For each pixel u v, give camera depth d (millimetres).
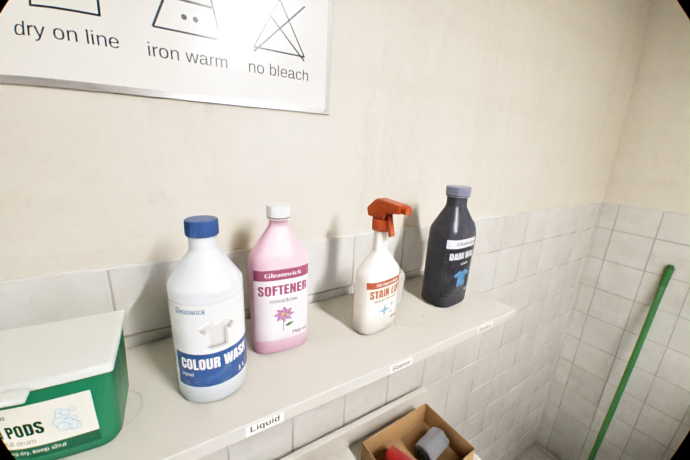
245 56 491
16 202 397
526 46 864
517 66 865
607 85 1184
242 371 428
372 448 798
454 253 640
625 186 1375
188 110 474
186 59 451
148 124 451
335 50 573
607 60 1135
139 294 496
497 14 772
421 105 715
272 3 492
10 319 418
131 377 439
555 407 1724
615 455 1489
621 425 1461
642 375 1377
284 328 499
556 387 1710
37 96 383
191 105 474
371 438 783
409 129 714
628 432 1437
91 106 413
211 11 452
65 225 430
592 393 1559
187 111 473
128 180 456
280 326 495
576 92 1072
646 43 1263
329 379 456
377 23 604
